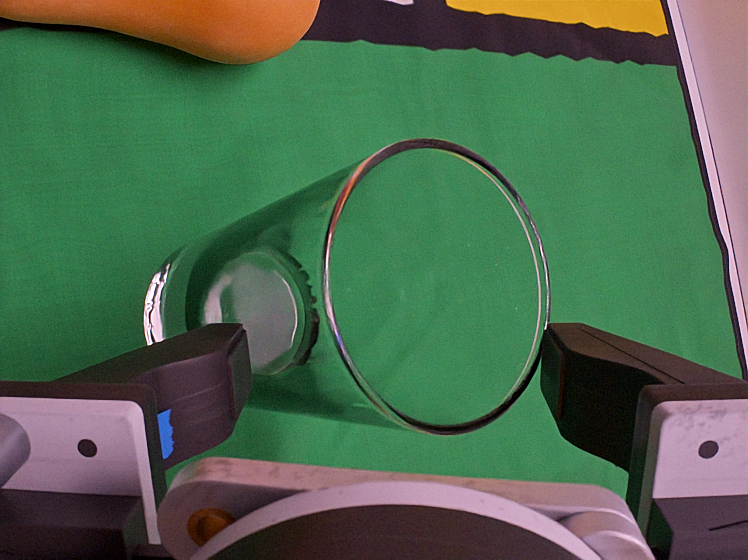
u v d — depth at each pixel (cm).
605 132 40.8
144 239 23.9
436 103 33.0
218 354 14.6
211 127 26.0
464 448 31.1
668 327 42.0
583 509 7.4
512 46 36.9
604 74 41.7
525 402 33.7
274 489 7.4
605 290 38.5
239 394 15.7
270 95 27.7
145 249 23.9
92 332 22.5
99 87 23.6
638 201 41.8
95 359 22.4
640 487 9.8
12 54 21.8
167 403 13.9
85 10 21.1
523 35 37.6
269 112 27.6
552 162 37.4
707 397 9.5
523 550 6.0
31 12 20.7
